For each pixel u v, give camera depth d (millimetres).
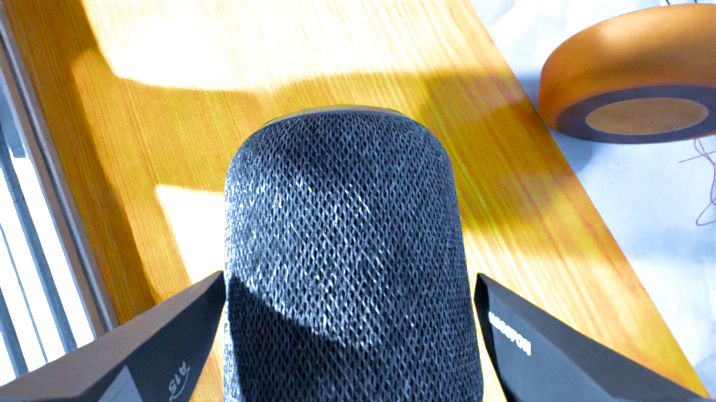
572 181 298
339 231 108
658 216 297
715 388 281
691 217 298
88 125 288
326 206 110
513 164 298
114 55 296
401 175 118
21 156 253
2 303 246
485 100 304
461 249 131
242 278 117
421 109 301
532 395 92
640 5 320
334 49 304
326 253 108
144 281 275
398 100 301
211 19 303
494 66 308
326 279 106
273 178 117
